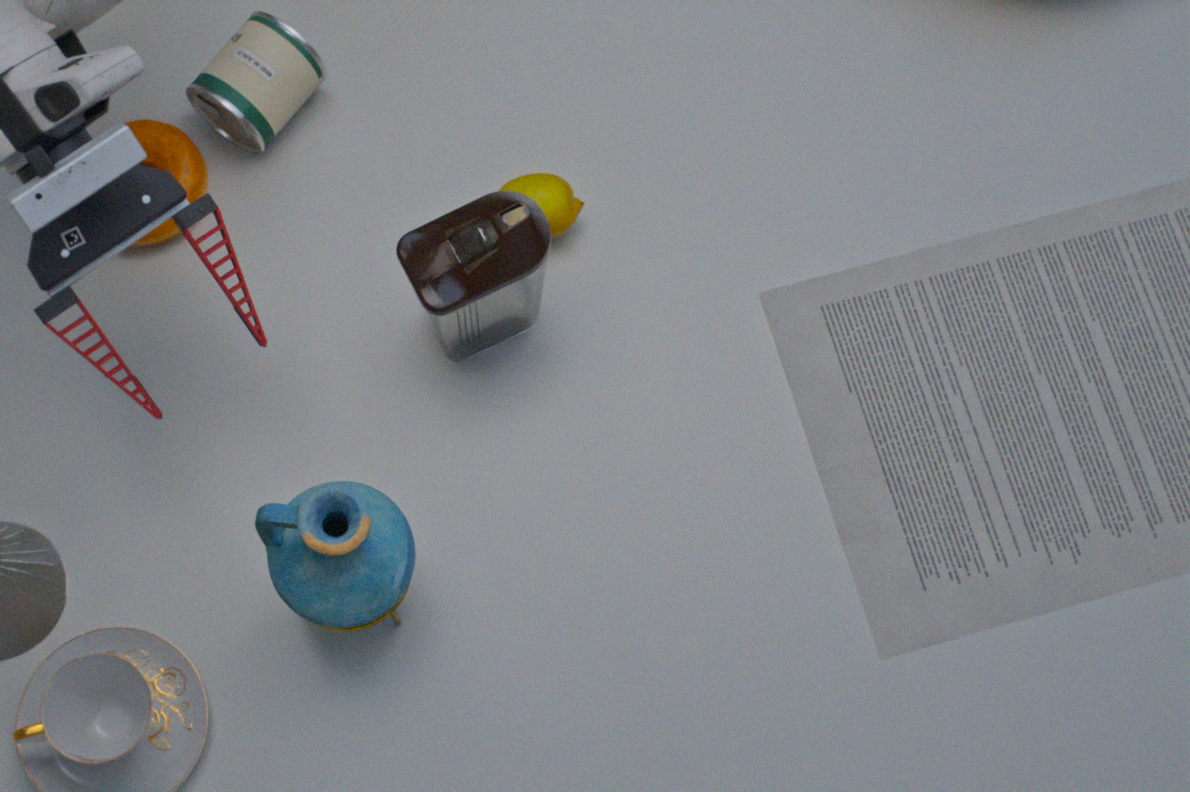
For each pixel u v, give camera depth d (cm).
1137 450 158.4
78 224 142.5
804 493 157.6
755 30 170.6
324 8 171.7
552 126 167.9
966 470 158.0
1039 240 164.1
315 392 160.6
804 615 154.5
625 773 150.8
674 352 161.4
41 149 136.2
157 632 154.5
